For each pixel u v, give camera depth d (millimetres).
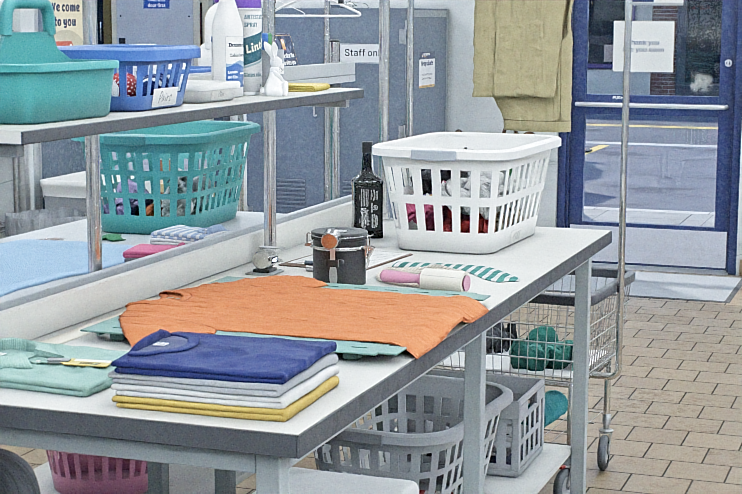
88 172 3394
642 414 6001
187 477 4310
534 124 5015
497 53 4982
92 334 3043
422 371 2885
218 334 2934
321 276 3588
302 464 5312
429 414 4266
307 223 4283
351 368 2761
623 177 4912
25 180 7212
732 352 7115
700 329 7634
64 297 3090
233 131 4517
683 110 9283
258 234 3972
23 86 2524
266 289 3382
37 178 7308
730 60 9146
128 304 3217
